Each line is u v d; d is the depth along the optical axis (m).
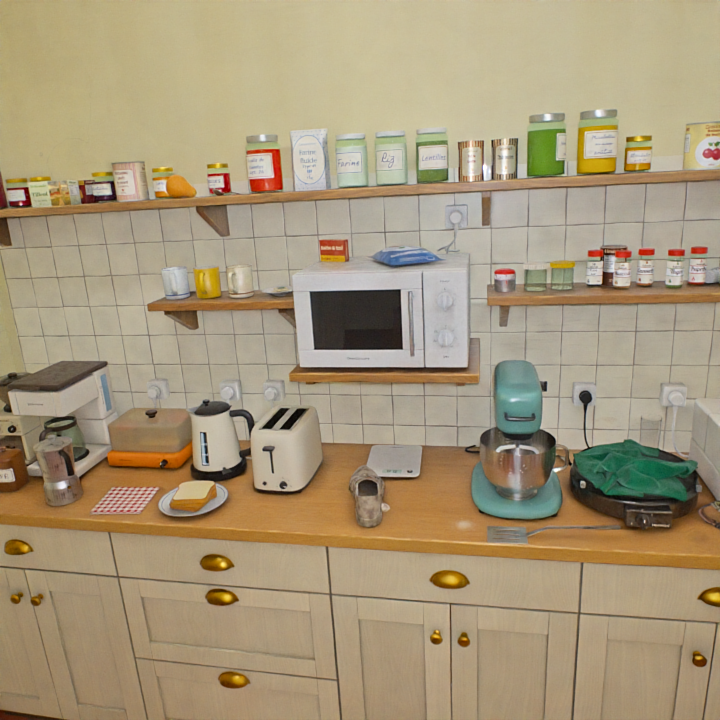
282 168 1.923
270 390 2.073
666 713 1.595
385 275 1.578
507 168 1.709
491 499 1.652
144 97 1.940
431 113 1.793
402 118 1.812
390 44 1.759
